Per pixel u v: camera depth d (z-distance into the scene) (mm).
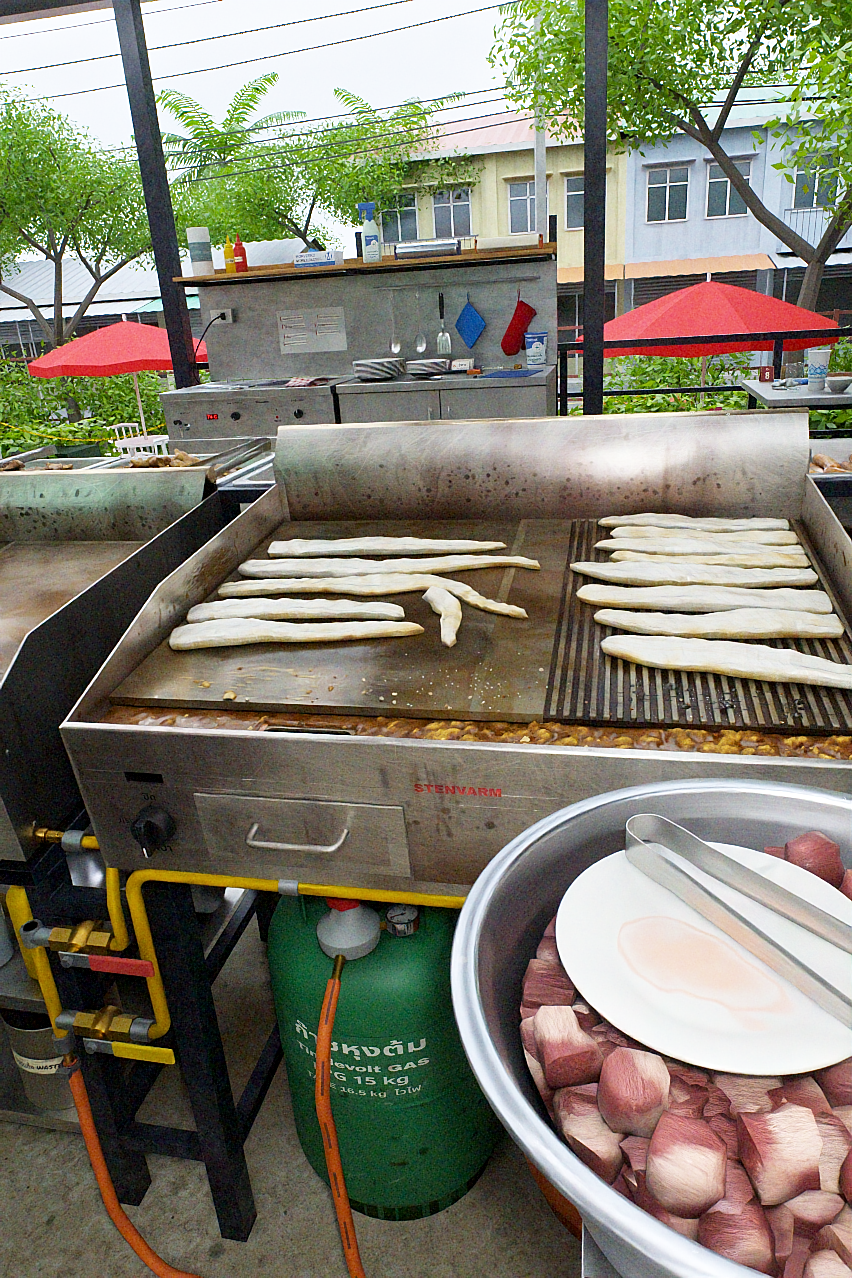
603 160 3890
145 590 1175
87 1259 1137
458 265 4230
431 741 726
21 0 4786
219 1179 1105
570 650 878
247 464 1743
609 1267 389
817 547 1060
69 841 933
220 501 1430
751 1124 321
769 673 782
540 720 778
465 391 3874
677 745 732
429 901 802
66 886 1013
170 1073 1411
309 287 4412
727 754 675
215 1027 1040
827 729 723
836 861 469
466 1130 1110
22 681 934
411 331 4388
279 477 1291
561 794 717
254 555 1201
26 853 946
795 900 420
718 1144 309
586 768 699
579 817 506
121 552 1350
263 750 761
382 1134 1066
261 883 839
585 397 4295
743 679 806
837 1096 367
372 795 760
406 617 978
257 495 1412
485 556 1095
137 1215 1189
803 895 449
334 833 785
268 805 785
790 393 3502
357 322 4428
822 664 781
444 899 799
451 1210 1169
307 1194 1203
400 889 808
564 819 502
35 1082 1173
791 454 1125
